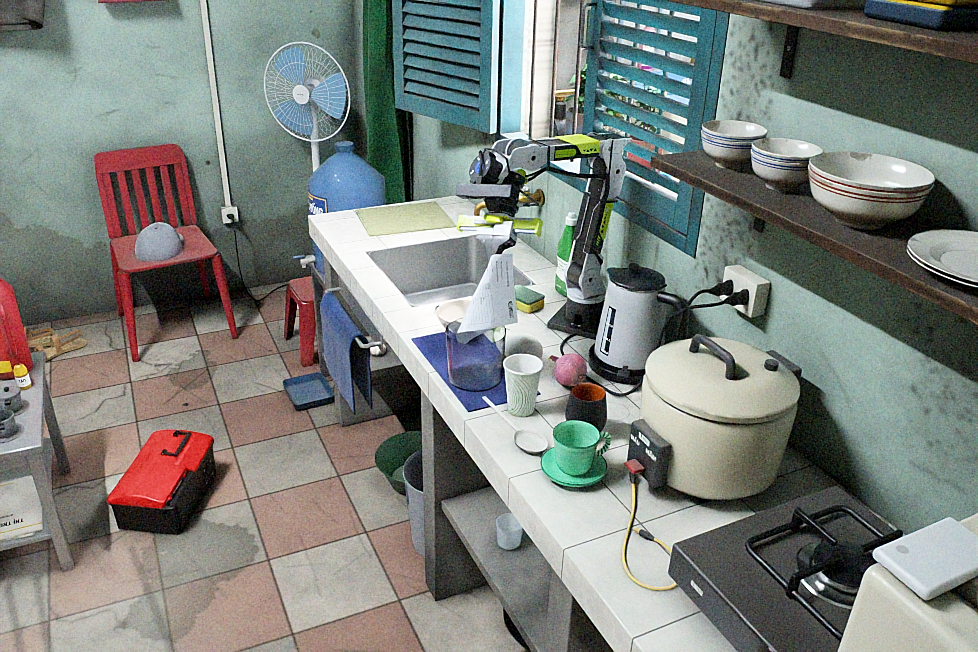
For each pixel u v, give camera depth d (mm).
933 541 697
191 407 3075
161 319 3701
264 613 2200
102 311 3748
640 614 1201
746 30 1490
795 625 1077
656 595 1234
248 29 3493
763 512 1279
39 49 3185
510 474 1490
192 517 2533
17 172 3342
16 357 2367
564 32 4137
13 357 2360
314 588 2286
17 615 2162
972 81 1112
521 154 1666
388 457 2738
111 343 3496
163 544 2424
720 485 1374
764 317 1591
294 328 3648
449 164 2931
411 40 2633
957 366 1218
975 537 702
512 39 2388
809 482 1481
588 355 1846
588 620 1470
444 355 1861
